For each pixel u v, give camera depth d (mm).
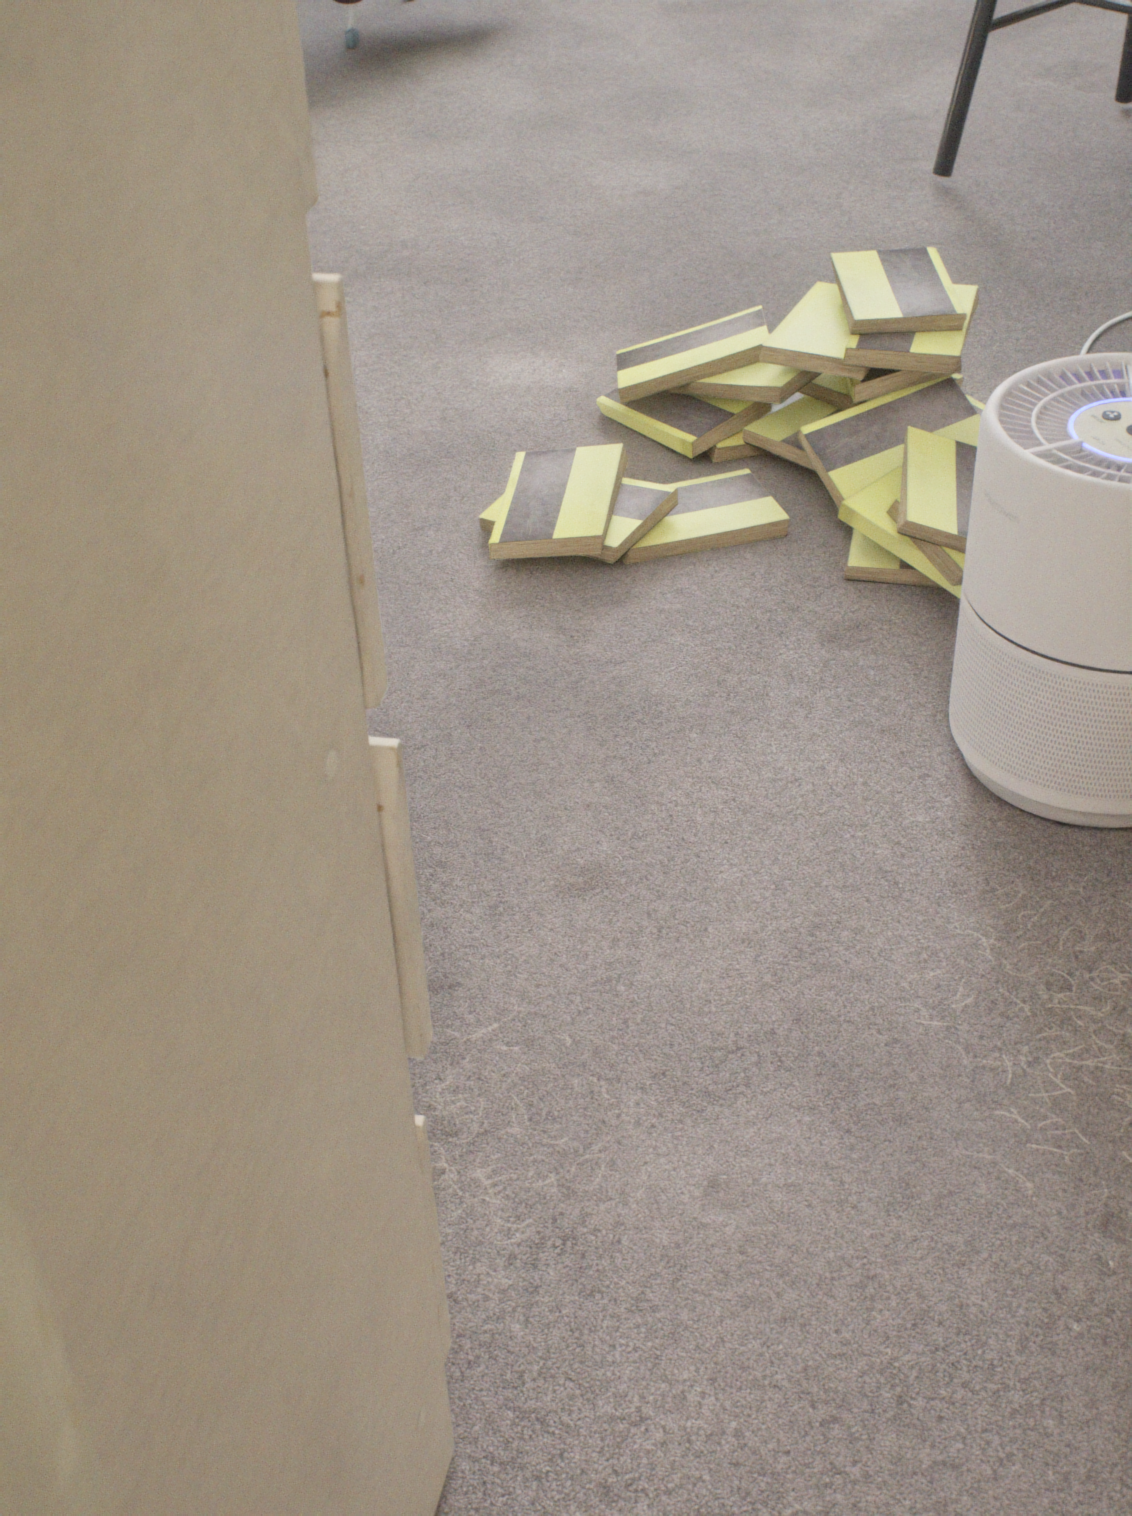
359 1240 796
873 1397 1040
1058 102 2785
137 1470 578
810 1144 1189
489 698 1600
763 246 2383
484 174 2636
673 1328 1082
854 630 1662
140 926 537
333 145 2760
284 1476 727
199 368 537
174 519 531
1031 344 2120
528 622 1694
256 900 629
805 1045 1258
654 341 2014
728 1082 1234
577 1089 1234
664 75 2965
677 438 1916
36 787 466
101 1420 547
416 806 1484
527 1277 1115
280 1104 676
